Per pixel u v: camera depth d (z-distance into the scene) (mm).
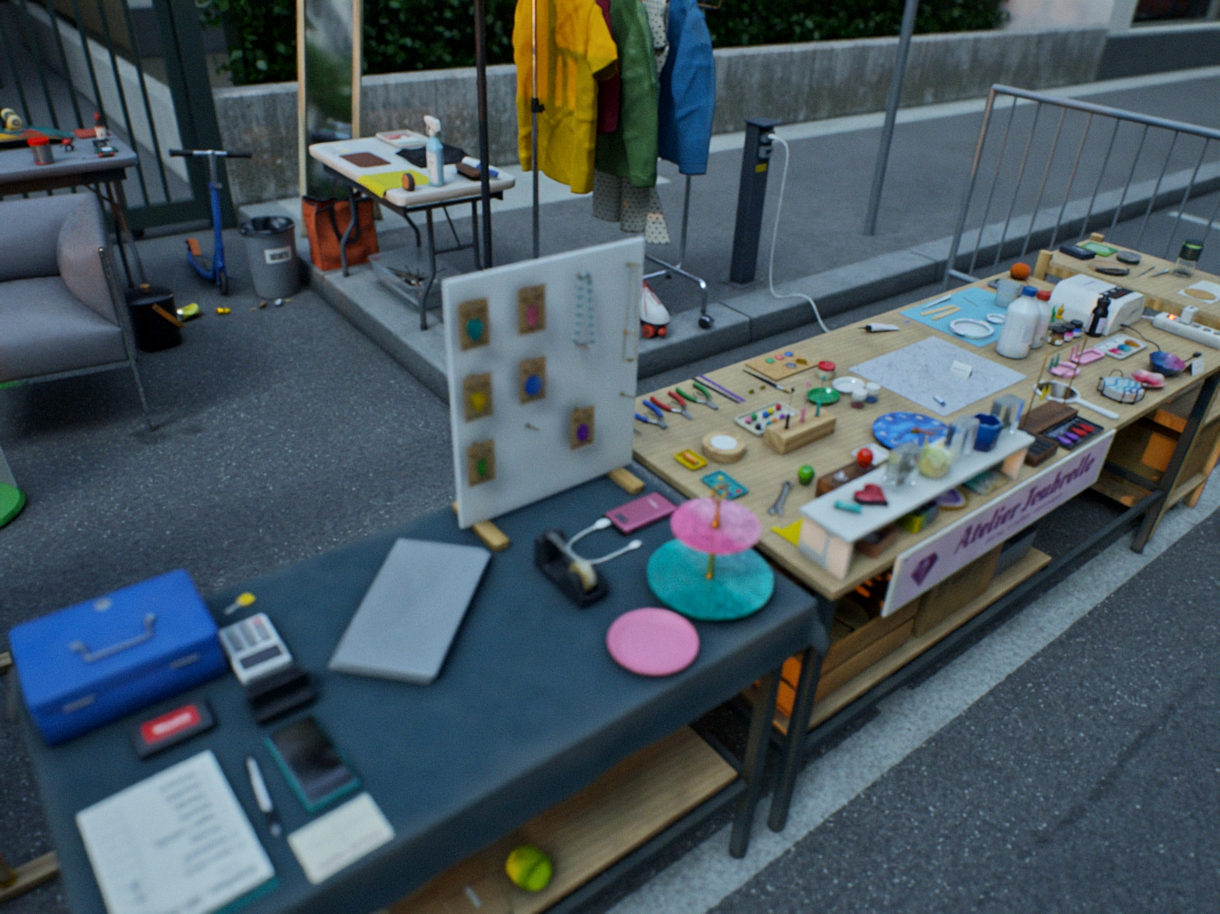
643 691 1342
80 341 3018
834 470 1806
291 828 1121
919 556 1698
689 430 2009
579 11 3010
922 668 2096
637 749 1373
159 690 1268
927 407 2145
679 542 1618
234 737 1237
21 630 1269
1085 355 2434
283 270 4338
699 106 3355
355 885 1092
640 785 1751
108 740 1223
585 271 1540
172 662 1260
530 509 1726
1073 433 2063
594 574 1485
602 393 1701
